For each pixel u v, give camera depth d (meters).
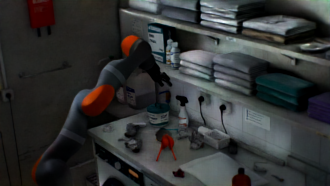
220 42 3.368
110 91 2.829
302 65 2.860
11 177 4.090
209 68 3.169
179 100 3.633
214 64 3.172
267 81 2.778
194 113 3.764
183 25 3.111
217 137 3.480
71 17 4.062
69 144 2.765
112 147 3.481
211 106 3.584
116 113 4.000
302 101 2.672
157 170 3.125
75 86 4.224
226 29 2.881
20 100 3.982
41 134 4.151
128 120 3.860
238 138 3.431
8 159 4.040
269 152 3.221
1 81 3.862
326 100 2.533
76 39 4.131
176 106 3.931
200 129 3.536
